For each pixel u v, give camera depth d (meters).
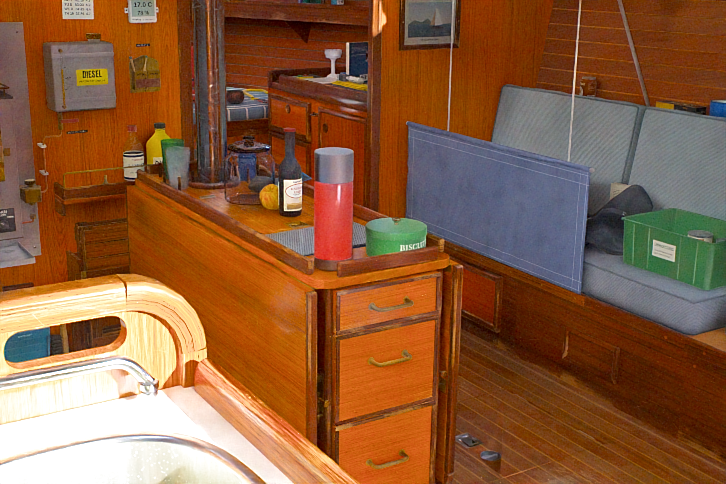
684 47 3.756
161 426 1.027
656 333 2.936
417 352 2.248
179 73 3.407
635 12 3.914
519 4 4.124
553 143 3.898
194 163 3.070
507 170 3.411
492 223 3.518
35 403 1.041
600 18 4.037
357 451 2.225
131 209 2.958
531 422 3.045
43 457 0.966
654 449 2.888
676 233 2.961
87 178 3.328
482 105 4.150
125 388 1.092
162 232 2.755
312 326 2.072
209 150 2.844
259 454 0.972
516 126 4.064
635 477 2.730
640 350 3.022
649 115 3.551
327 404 2.140
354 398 2.183
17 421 1.035
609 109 3.694
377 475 2.275
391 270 2.147
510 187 3.411
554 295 3.297
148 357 1.097
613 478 2.723
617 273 3.095
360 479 2.250
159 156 3.350
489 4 4.041
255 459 0.962
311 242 2.313
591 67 4.068
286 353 2.180
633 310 3.044
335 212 2.089
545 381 3.341
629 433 2.983
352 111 4.081
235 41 5.419
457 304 2.272
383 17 3.789
